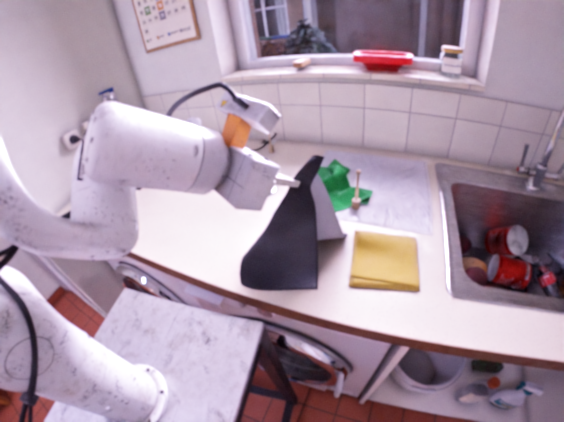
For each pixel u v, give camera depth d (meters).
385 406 0.942
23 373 0.158
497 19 0.470
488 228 0.711
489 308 0.380
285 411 0.885
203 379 0.387
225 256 0.566
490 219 0.692
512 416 0.702
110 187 0.225
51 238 0.162
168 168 0.221
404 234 0.552
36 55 0.620
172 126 0.221
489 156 0.705
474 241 0.761
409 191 0.664
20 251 1.285
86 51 0.786
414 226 0.564
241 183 0.271
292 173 0.795
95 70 0.849
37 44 0.611
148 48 0.907
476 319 0.371
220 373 0.394
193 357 0.419
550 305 0.347
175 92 1.018
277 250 0.485
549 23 0.415
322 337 0.624
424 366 0.957
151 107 1.124
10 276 0.214
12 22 0.518
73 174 0.224
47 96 0.699
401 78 0.672
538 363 0.296
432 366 0.949
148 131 0.198
